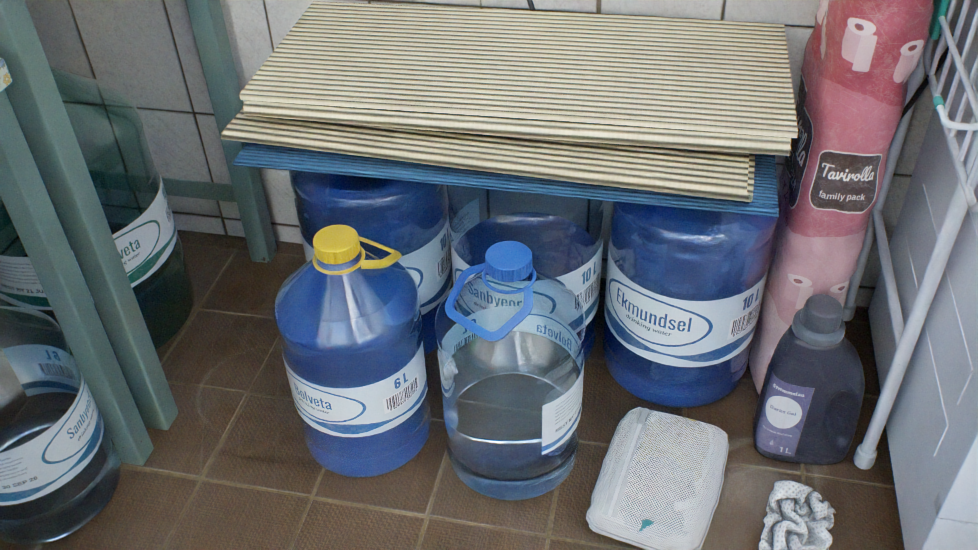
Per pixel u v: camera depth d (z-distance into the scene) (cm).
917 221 112.4
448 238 128.7
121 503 117.0
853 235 106.6
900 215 121.1
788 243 111.5
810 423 113.1
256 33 131.9
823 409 111.3
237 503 116.5
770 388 112.5
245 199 145.1
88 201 102.7
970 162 87.9
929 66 100.1
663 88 99.9
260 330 141.0
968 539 94.8
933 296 98.9
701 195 92.3
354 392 107.2
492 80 102.7
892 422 113.8
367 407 109.3
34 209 94.6
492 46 109.1
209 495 117.6
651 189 93.3
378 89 102.1
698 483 110.6
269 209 153.2
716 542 110.0
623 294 118.2
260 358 136.3
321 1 121.2
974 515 92.3
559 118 96.6
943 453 93.9
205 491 118.1
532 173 95.7
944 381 96.1
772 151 92.8
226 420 127.2
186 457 122.4
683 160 95.2
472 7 122.4
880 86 93.7
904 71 92.3
